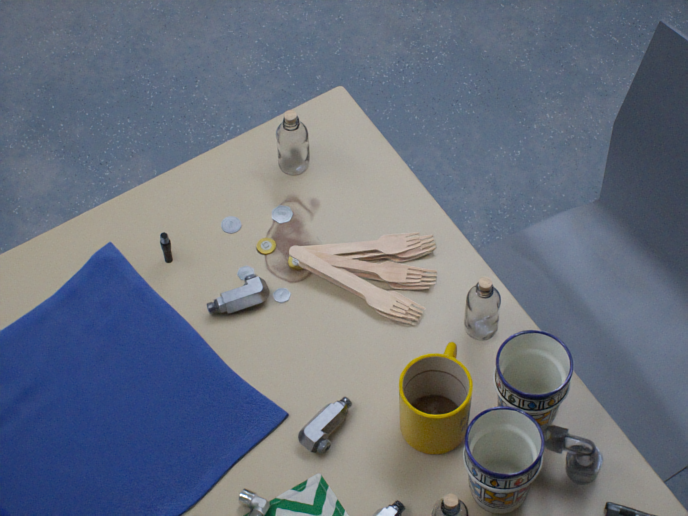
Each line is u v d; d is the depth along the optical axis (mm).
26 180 2978
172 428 1883
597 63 3099
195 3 3197
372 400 1902
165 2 3199
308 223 2035
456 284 1984
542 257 2343
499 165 2977
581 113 3037
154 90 3084
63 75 3107
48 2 3205
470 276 1990
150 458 1864
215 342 1947
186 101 3068
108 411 1897
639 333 2285
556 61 3103
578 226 2370
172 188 2067
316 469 1857
